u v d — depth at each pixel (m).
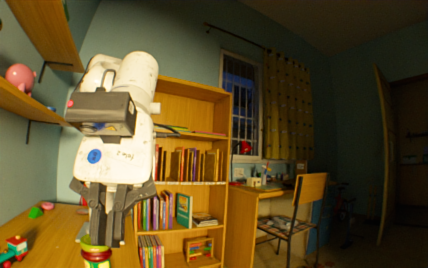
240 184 1.438
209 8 1.755
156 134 0.243
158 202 1.082
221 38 1.779
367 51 2.259
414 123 2.389
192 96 1.484
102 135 0.188
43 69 0.628
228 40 1.821
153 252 1.008
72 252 0.380
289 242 1.000
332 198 1.559
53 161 0.912
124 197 0.178
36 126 0.658
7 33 0.304
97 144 0.195
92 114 0.146
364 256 1.140
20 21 0.338
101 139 0.192
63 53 0.593
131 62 0.272
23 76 0.340
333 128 2.708
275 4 1.969
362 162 2.288
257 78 2.081
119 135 0.188
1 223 0.331
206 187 1.518
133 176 0.187
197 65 1.610
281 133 1.920
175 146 1.431
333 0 1.675
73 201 1.015
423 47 1.402
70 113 0.141
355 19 1.870
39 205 0.630
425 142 2.148
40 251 0.316
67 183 1.013
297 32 2.459
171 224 1.112
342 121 2.685
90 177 0.175
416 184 2.015
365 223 1.924
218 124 1.521
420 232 1.172
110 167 0.185
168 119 1.426
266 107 1.840
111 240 0.147
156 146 1.124
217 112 1.563
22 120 0.520
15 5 0.268
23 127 0.534
